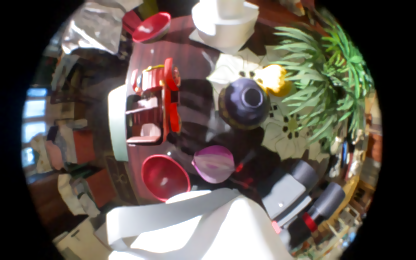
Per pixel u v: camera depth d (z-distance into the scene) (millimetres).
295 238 54
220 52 180
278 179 143
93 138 1090
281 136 190
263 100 141
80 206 649
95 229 679
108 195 1030
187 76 201
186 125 219
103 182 1016
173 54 195
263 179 213
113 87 884
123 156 486
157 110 146
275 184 141
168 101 176
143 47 199
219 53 181
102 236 524
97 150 1107
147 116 150
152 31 171
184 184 217
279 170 156
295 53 71
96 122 1022
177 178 234
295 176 122
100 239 465
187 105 212
